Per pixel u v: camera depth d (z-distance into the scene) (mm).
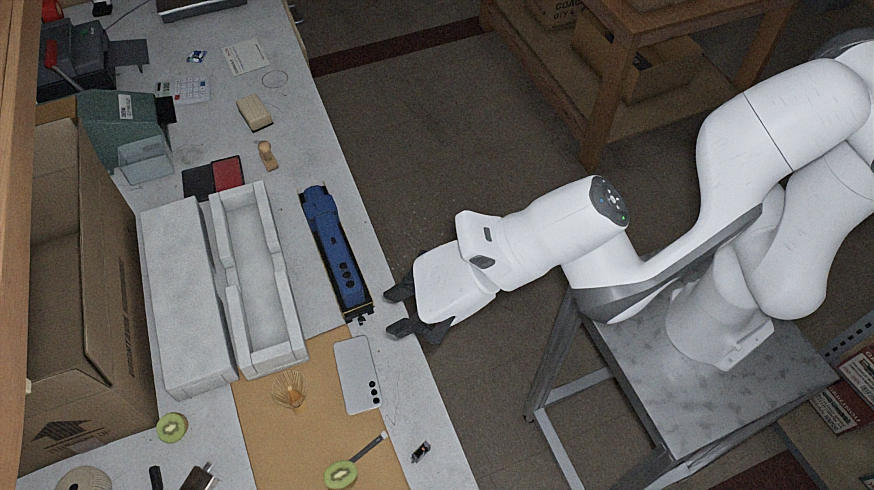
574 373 2064
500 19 3032
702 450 1629
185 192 1452
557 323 1425
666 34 2096
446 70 3062
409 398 1137
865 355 1429
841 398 1752
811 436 1817
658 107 2595
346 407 1119
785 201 871
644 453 1890
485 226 754
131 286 1207
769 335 1194
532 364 2086
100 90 1464
